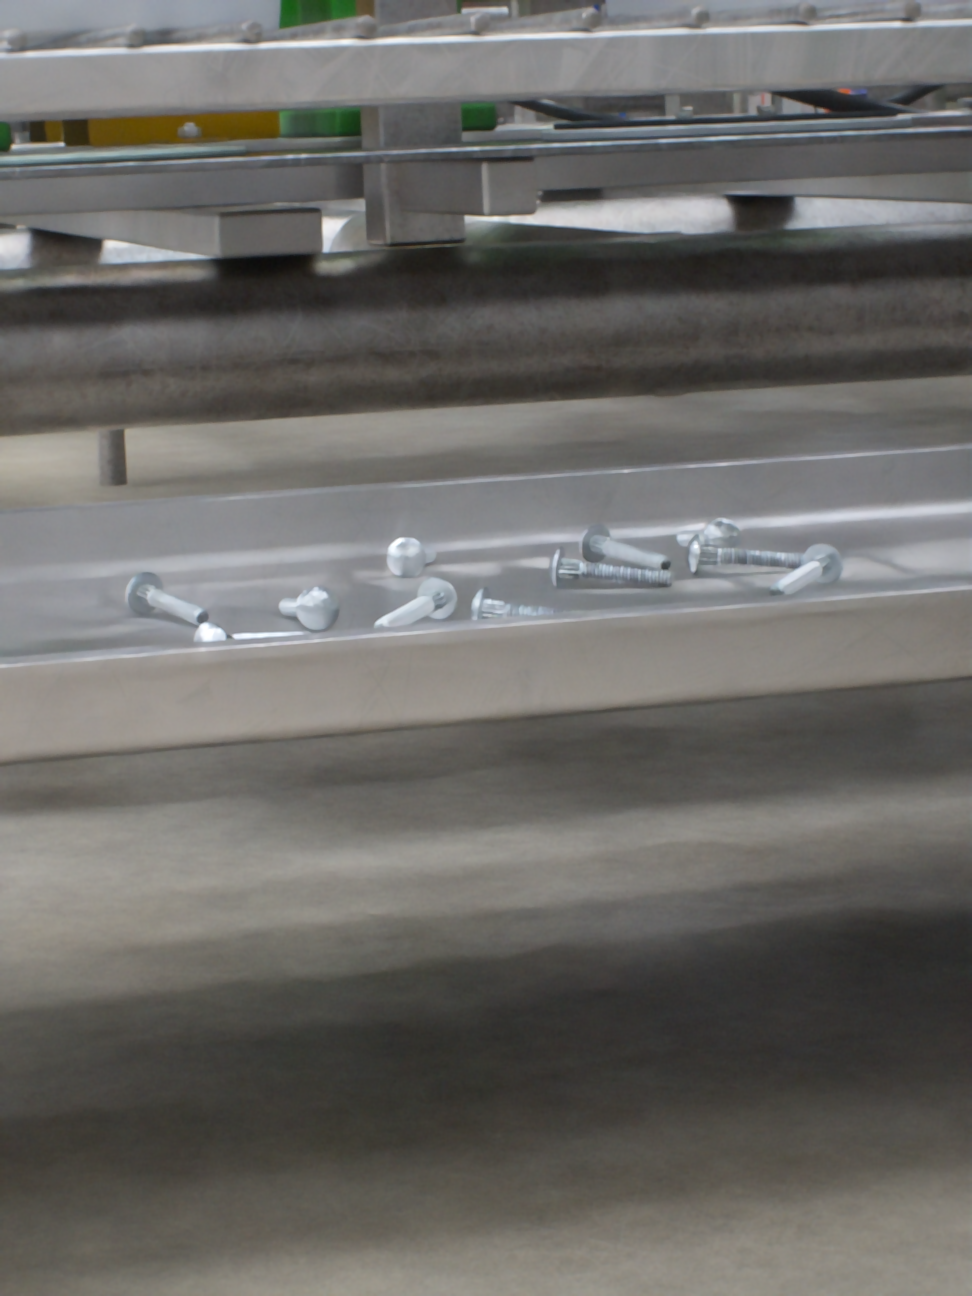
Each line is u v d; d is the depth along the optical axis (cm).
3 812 155.7
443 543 127.7
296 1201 97.9
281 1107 107.4
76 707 89.7
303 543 126.4
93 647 107.2
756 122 144.9
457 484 127.7
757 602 93.7
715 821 147.6
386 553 126.8
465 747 167.1
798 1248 92.2
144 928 132.1
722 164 165.6
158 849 146.4
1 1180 100.9
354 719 91.8
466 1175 99.7
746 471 130.7
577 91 86.8
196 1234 95.3
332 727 91.8
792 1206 95.7
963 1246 91.7
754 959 123.5
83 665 88.8
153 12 95.2
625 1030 114.7
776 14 89.7
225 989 122.3
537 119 307.3
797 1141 101.7
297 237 150.8
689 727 170.1
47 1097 109.5
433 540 127.6
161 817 153.2
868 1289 88.7
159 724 90.4
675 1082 108.4
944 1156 99.6
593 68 86.8
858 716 171.2
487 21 85.8
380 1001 119.8
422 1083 109.4
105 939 130.5
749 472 130.7
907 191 193.3
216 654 89.7
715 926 128.7
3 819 154.1
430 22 89.8
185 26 96.3
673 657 94.0
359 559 125.9
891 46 88.8
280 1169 101.0
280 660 91.0
